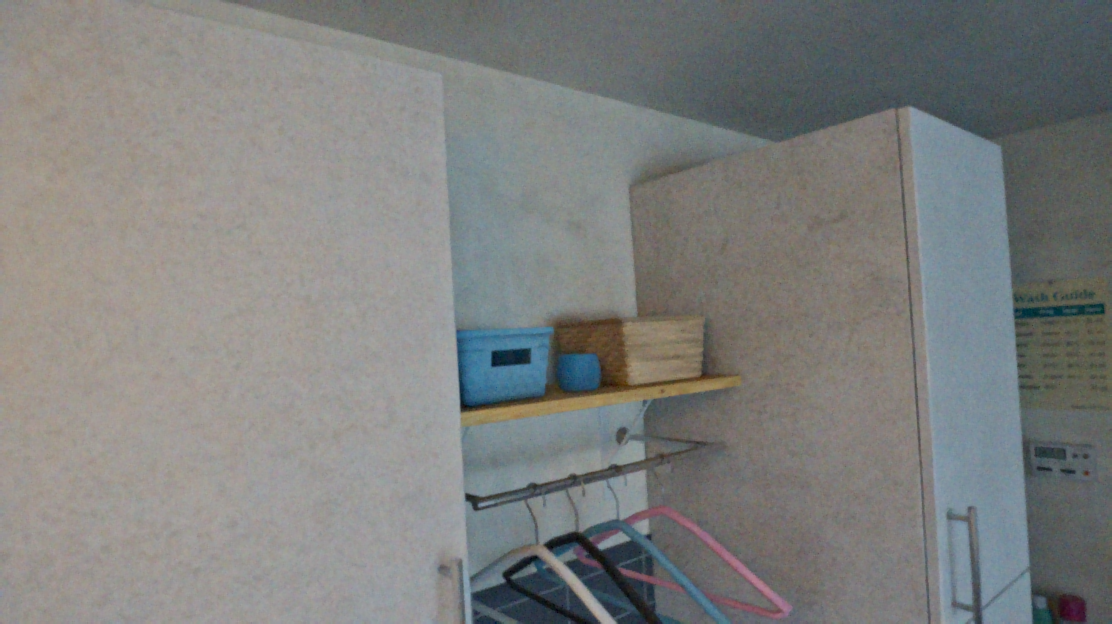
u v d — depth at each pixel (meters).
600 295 1.357
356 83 0.694
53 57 0.529
